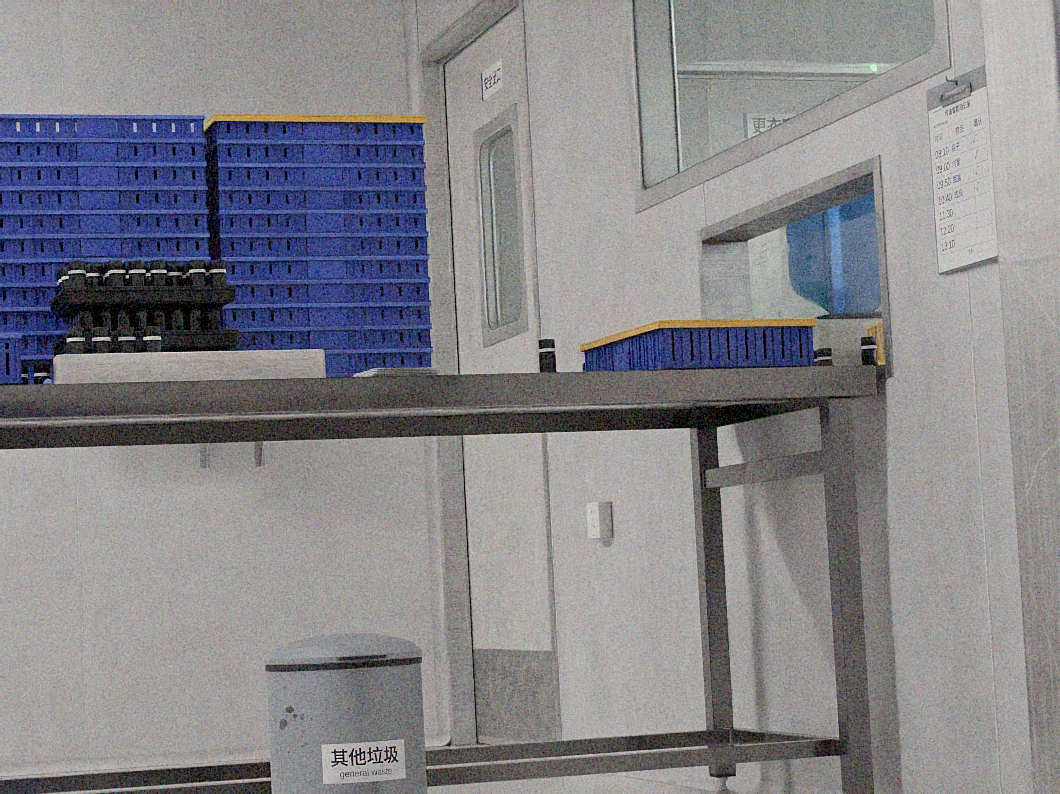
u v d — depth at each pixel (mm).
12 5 7071
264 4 7298
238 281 4550
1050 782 391
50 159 4467
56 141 4467
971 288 4129
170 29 7205
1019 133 395
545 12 6242
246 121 4588
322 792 3765
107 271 4310
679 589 5453
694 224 5312
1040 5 388
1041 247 389
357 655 3778
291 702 3798
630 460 5732
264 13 7295
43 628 6942
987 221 4041
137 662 7013
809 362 4424
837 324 5190
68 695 6947
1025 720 3991
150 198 4516
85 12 7134
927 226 4276
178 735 7030
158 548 7060
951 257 4164
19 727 6898
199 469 7116
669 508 5499
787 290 8779
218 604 7098
